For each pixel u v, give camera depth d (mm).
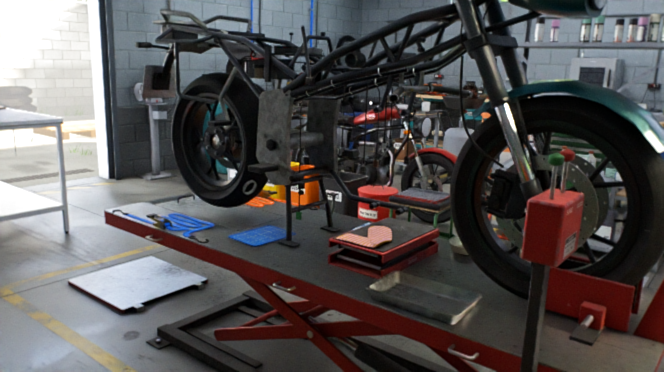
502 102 1593
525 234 1201
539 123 1620
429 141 8192
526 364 1310
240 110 2361
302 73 2021
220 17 2688
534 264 1260
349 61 1893
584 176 1542
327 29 8452
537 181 1585
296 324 2138
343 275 1914
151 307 2956
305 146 2295
